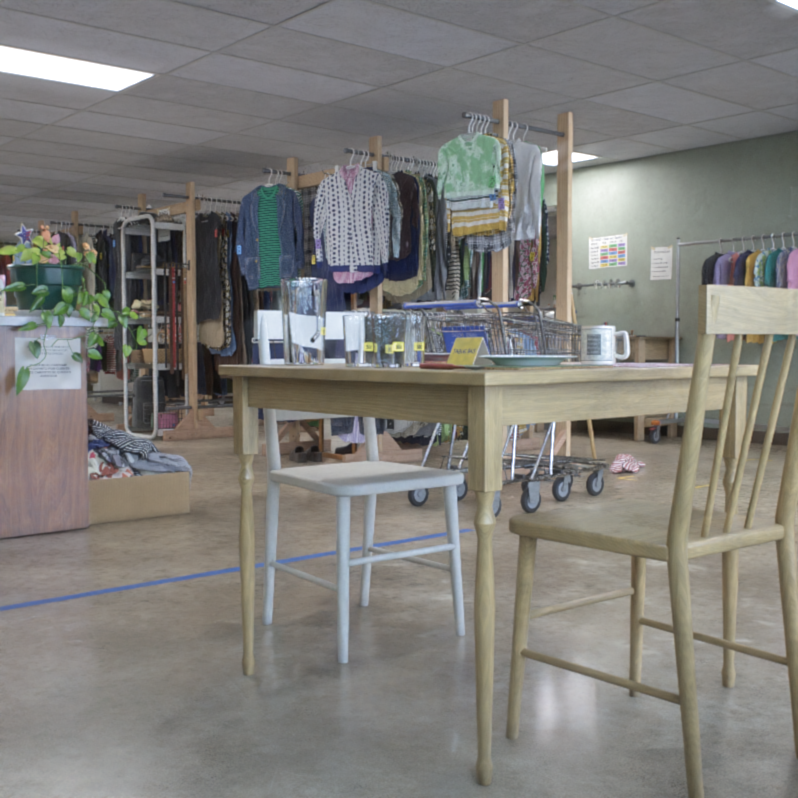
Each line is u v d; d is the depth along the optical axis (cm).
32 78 621.1
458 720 214.5
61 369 429.2
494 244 556.5
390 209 644.5
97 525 448.0
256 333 284.3
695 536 182.6
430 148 846.7
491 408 178.0
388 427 653.1
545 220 733.7
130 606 308.8
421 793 179.6
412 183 659.2
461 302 457.0
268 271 726.2
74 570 358.4
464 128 769.0
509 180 546.7
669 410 214.6
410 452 685.9
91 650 264.3
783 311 177.1
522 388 184.8
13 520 418.8
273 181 1015.4
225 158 889.3
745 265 762.3
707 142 823.5
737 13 502.4
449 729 209.5
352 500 518.6
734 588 233.0
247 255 734.3
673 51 567.5
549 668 248.8
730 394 175.3
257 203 725.9
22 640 273.3
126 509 459.7
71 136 794.5
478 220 554.0
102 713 219.0
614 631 280.8
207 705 223.7
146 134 787.8
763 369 178.9
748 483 578.6
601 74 615.5
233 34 534.8
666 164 867.9
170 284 844.2
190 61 585.6
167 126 759.1
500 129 561.8
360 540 412.4
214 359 894.4
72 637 276.1
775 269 731.4
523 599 201.5
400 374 190.3
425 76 619.4
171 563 369.6
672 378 208.9
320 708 221.7
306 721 214.1
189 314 855.2
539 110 709.8
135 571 356.6
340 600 253.1
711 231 837.1
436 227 678.5
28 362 420.0
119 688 234.9
